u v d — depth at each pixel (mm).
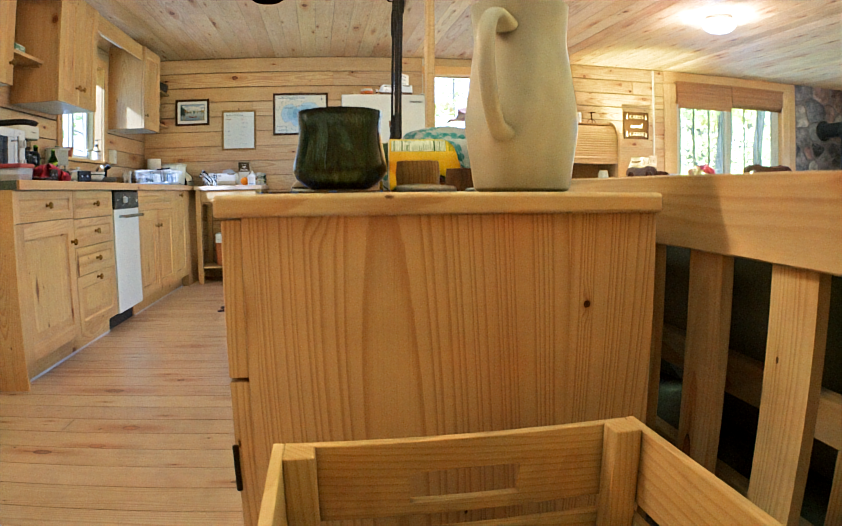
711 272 584
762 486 489
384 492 454
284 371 544
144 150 5617
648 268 587
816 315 433
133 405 2185
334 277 543
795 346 457
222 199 508
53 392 2272
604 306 584
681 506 397
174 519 1384
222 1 3885
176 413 2127
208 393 2369
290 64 5746
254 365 540
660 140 6379
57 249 2610
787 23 4131
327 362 549
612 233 577
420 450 456
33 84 3037
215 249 5815
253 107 5736
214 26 4493
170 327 3558
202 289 5024
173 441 1871
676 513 403
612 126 5910
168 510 1426
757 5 3785
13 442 1747
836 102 6658
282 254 534
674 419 933
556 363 582
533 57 586
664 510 420
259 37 4925
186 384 2474
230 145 5732
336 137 567
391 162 824
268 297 536
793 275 461
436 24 4690
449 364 566
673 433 818
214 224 5790
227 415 2132
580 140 5765
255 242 530
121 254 3468
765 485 485
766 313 568
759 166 3737
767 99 6452
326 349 548
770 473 480
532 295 571
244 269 530
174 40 4822
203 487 1567
